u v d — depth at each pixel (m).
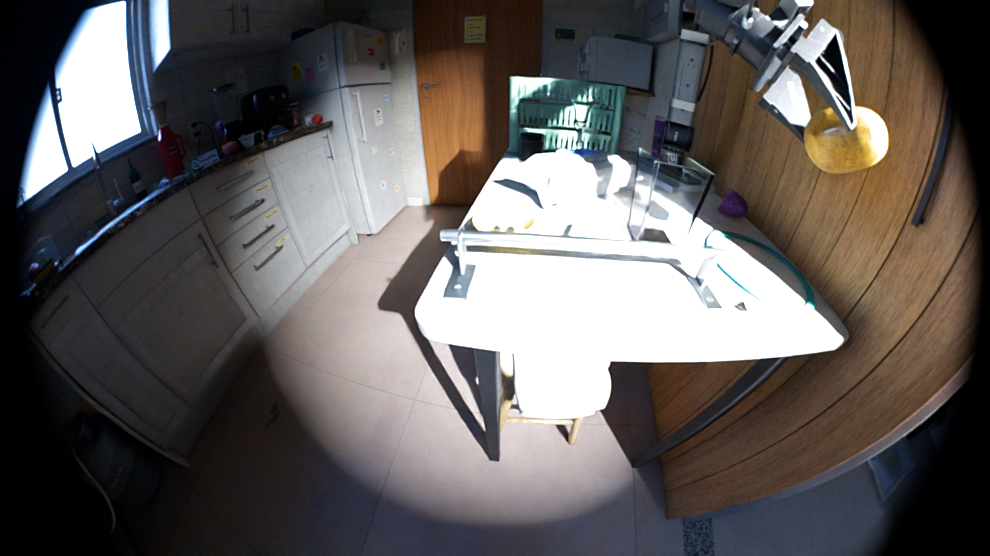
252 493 0.451
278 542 0.350
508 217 0.370
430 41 1.450
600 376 0.484
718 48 0.446
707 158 0.611
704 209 0.450
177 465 0.373
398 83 1.659
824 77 0.087
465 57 1.507
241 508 0.388
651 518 0.491
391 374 0.958
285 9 0.775
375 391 0.889
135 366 0.305
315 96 1.219
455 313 0.235
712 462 0.406
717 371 0.504
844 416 0.134
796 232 0.304
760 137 0.380
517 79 0.618
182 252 0.544
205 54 0.543
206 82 0.677
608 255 0.309
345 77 1.149
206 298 0.659
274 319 1.096
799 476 0.168
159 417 0.349
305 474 0.576
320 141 1.231
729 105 0.469
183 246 0.547
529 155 0.637
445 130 1.857
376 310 1.245
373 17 1.332
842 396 0.151
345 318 1.190
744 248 0.329
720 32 0.159
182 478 0.346
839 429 0.134
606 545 0.451
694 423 0.428
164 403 0.390
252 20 0.628
